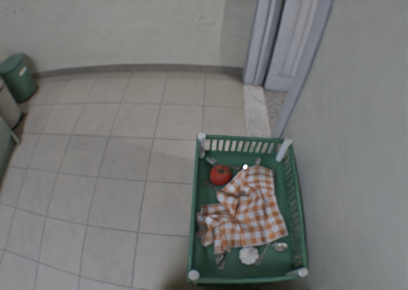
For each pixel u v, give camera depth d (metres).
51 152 1.549
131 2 1.493
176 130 1.700
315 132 0.633
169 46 1.851
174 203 1.403
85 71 2.031
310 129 0.668
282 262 0.634
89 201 1.371
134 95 1.881
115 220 1.320
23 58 1.632
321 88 0.593
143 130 1.689
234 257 0.642
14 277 1.011
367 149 0.387
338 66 0.492
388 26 0.284
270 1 1.342
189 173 1.518
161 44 1.834
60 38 1.686
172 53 1.911
